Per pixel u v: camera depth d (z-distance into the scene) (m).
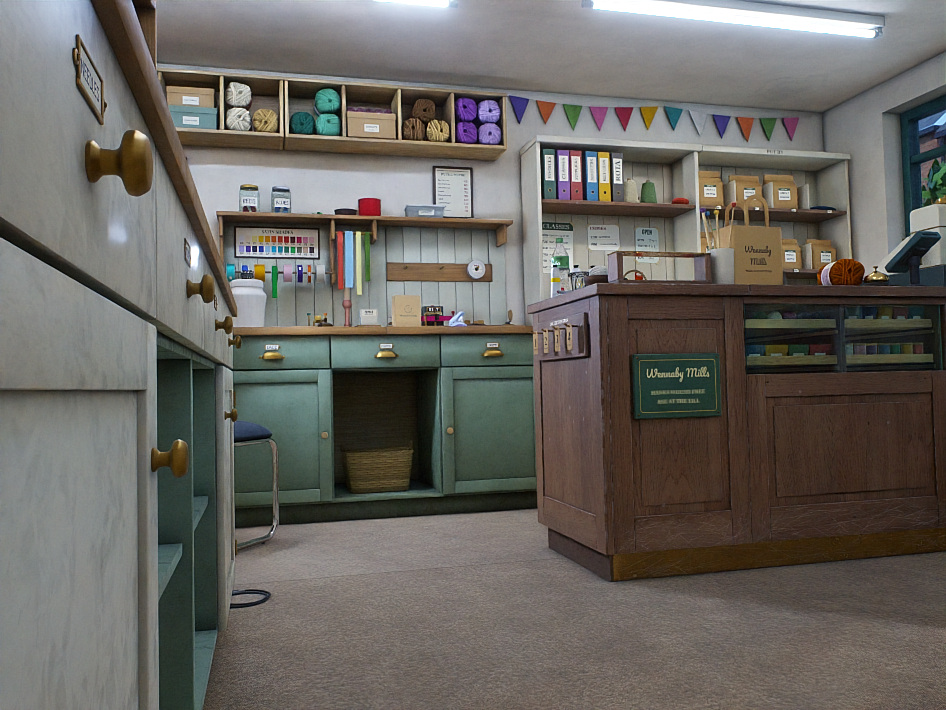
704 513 2.479
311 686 1.629
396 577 2.547
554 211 4.505
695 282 2.513
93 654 0.455
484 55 4.071
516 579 2.484
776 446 2.558
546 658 1.763
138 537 0.615
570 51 4.047
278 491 3.245
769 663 1.700
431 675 1.675
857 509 2.620
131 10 0.484
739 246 2.682
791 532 2.554
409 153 4.323
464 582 2.461
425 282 4.364
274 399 3.560
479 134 4.273
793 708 1.466
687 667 1.688
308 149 4.209
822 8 3.639
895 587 2.287
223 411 1.745
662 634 1.911
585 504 2.554
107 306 0.468
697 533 2.469
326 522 3.627
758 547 2.553
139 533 0.616
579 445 2.597
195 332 1.056
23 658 0.325
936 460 2.709
